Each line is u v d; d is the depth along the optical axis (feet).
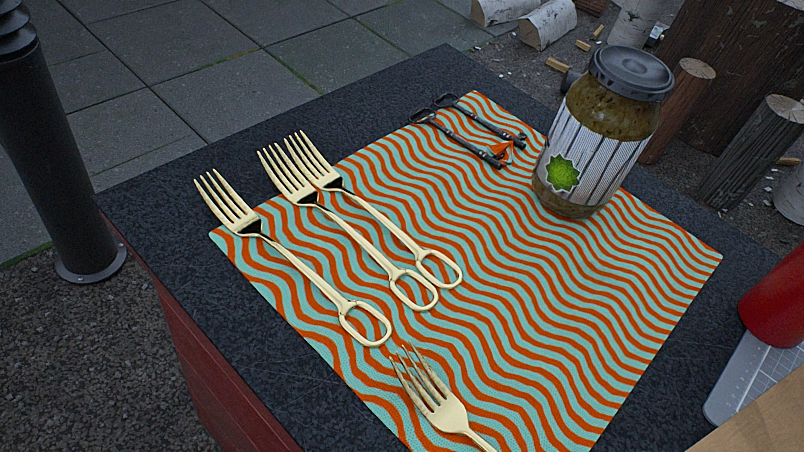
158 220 1.404
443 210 1.588
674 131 4.614
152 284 3.303
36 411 2.715
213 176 1.537
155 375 2.937
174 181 1.501
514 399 1.229
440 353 1.276
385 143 1.746
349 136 1.745
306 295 1.323
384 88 1.951
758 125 4.101
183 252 1.352
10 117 2.346
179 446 2.719
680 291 1.527
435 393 1.194
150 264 1.313
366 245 1.423
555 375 1.286
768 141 4.088
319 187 1.562
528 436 1.176
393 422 1.150
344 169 1.636
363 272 1.395
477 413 1.193
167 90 4.511
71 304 3.128
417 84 2.001
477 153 1.759
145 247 1.343
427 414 1.164
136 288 3.267
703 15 4.697
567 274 1.501
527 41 5.973
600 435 1.207
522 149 1.824
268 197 1.517
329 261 1.401
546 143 1.565
